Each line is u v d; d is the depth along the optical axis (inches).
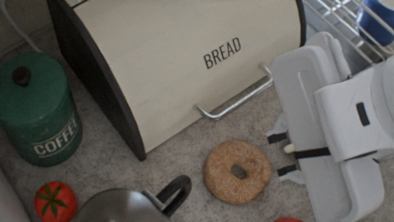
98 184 23.63
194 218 22.99
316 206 18.75
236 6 23.86
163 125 23.65
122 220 17.78
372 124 14.74
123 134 24.22
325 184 18.29
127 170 24.15
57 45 28.21
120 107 21.53
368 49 29.68
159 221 18.06
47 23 28.72
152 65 22.02
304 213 23.38
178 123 24.41
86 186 23.52
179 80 22.94
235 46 24.15
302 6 25.81
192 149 25.01
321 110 14.76
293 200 23.74
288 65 19.35
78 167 24.05
